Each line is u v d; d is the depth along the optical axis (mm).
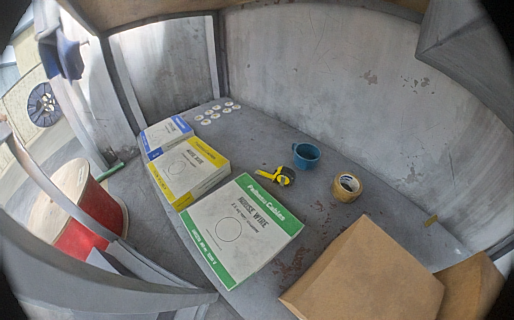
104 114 634
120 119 731
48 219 221
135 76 743
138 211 642
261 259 310
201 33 875
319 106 639
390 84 367
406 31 226
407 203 443
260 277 326
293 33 517
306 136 736
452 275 111
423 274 147
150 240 547
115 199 663
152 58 757
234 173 570
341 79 498
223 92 1082
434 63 141
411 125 370
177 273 466
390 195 479
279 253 371
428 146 342
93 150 682
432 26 66
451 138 257
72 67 196
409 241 338
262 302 281
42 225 195
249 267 297
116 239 401
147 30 615
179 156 548
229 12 623
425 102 296
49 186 168
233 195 433
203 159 536
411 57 263
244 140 709
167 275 356
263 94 853
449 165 288
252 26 624
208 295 313
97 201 431
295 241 393
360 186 461
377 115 461
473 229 203
